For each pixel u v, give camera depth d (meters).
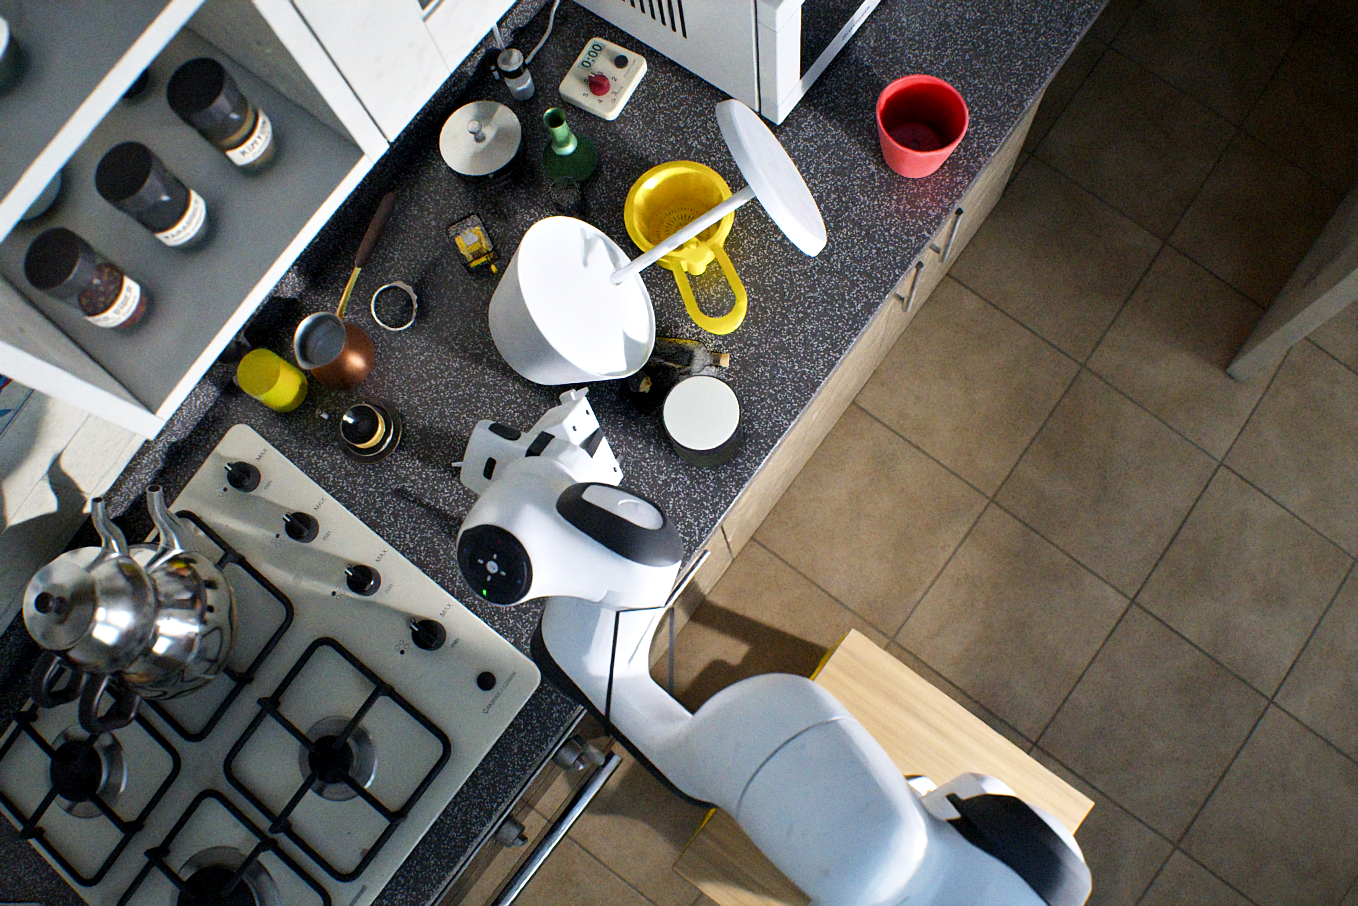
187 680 1.205
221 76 0.720
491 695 1.278
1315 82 2.312
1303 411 2.156
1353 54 2.320
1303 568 2.088
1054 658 2.097
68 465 1.239
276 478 1.360
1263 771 2.010
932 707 1.418
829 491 2.209
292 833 1.246
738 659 2.152
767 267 1.371
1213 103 2.321
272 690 1.301
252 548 1.343
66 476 1.247
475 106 1.382
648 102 1.437
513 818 1.352
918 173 1.356
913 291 1.516
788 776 0.725
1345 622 2.056
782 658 2.145
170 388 0.780
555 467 0.986
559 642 0.948
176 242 0.776
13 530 1.215
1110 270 2.258
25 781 1.302
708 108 1.427
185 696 1.309
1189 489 2.144
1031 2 1.423
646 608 0.930
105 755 1.301
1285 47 2.337
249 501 1.357
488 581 0.898
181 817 1.260
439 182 1.438
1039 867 0.709
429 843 1.253
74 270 0.697
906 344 2.261
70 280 0.698
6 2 0.593
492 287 1.398
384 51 0.749
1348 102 2.295
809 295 1.359
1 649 1.299
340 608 1.317
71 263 0.698
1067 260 2.271
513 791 1.260
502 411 1.360
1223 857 1.982
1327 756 2.003
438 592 1.311
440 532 1.334
